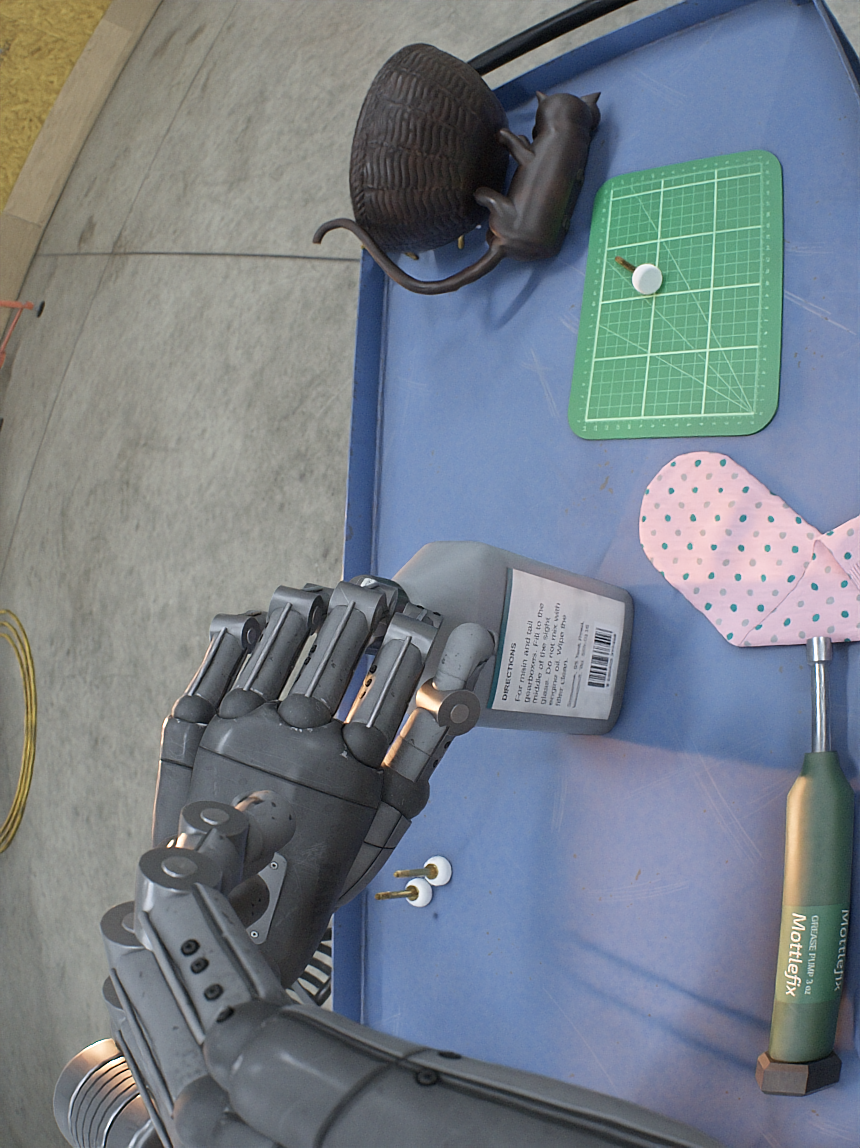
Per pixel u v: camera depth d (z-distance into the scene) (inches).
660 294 24.70
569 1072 21.56
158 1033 5.50
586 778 23.57
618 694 23.05
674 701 22.22
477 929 24.95
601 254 26.52
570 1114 3.79
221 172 124.49
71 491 136.94
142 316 131.53
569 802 23.78
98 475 130.03
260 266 108.28
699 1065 19.03
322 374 93.47
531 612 20.09
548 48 79.45
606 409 25.38
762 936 18.96
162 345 123.49
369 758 12.73
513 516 27.21
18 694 139.32
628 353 25.17
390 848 13.35
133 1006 5.98
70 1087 11.29
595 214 26.98
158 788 13.22
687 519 22.88
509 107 30.91
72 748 120.20
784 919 17.34
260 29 131.44
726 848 20.26
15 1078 125.66
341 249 96.27
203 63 145.76
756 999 18.56
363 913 28.22
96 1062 11.68
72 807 117.61
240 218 115.72
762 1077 16.10
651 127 26.05
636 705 22.98
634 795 22.43
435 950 25.85
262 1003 4.73
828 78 21.44
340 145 102.02
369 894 28.25
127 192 153.43
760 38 23.35
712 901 20.15
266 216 110.53
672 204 24.89
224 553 99.82
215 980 4.94
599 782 23.26
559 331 27.30
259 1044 4.28
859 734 18.52
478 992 24.37
